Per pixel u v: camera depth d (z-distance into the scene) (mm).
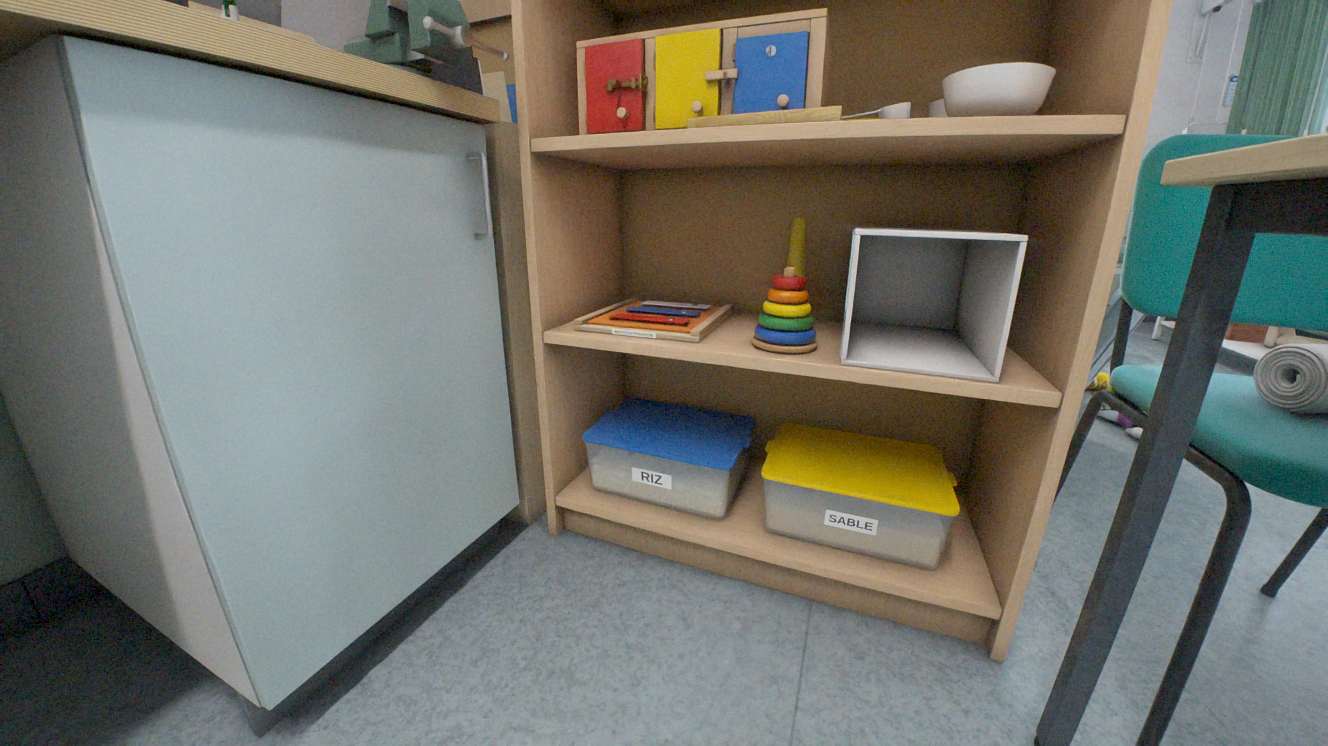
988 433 892
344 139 564
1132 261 753
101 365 458
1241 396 598
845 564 808
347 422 611
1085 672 536
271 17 837
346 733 608
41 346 529
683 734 625
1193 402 432
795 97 696
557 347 949
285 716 623
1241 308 700
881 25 848
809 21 675
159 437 442
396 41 632
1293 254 662
